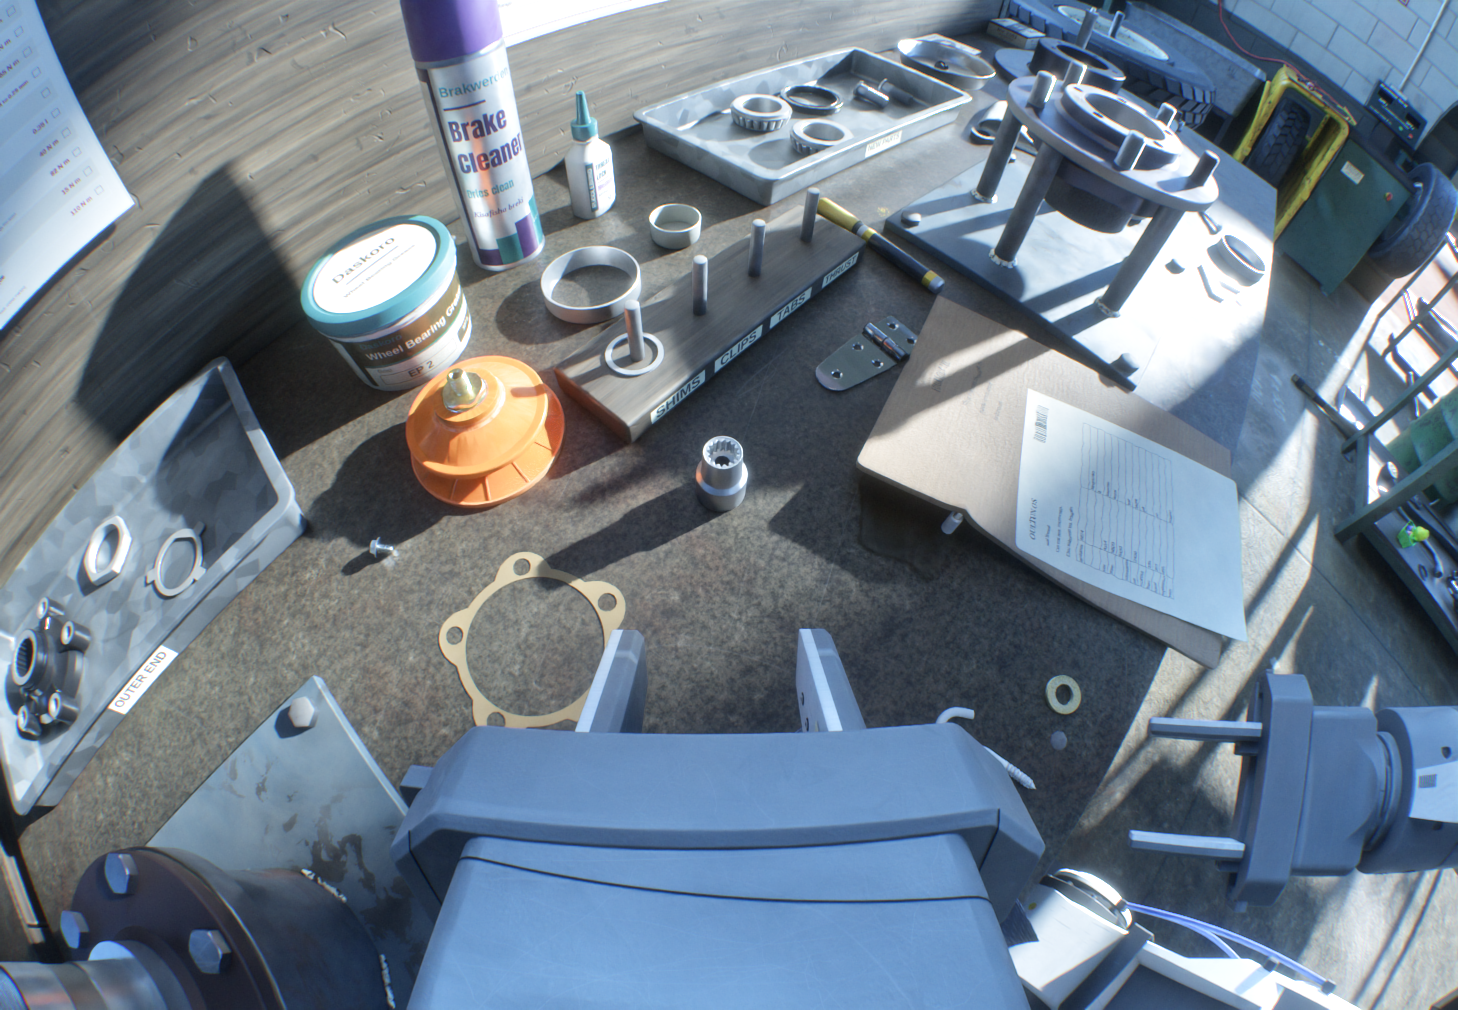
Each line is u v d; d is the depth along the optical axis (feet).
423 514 1.116
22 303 0.614
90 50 0.454
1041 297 1.521
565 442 1.220
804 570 1.113
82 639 0.822
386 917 0.715
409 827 0.269
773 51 2.035
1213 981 0.965
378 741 0.891
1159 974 1.194
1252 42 6.464
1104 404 1.361
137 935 0.353
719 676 1.005
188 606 0.839
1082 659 1.048
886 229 1.661
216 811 0.742
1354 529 4.422
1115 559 1.143
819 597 1.088
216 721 0.853
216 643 0.930
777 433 1.262
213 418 1.186
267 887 0.591
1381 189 5.321
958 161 1.941
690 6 1.601
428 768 0.330
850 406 1.311
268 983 0.401
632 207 1.641
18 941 0.402
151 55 0.588
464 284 1.450
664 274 1.492
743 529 1.147
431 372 1.265
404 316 1.087
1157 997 1.124
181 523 1.039
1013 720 0.986
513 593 1.052
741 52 1.926
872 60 2.186
